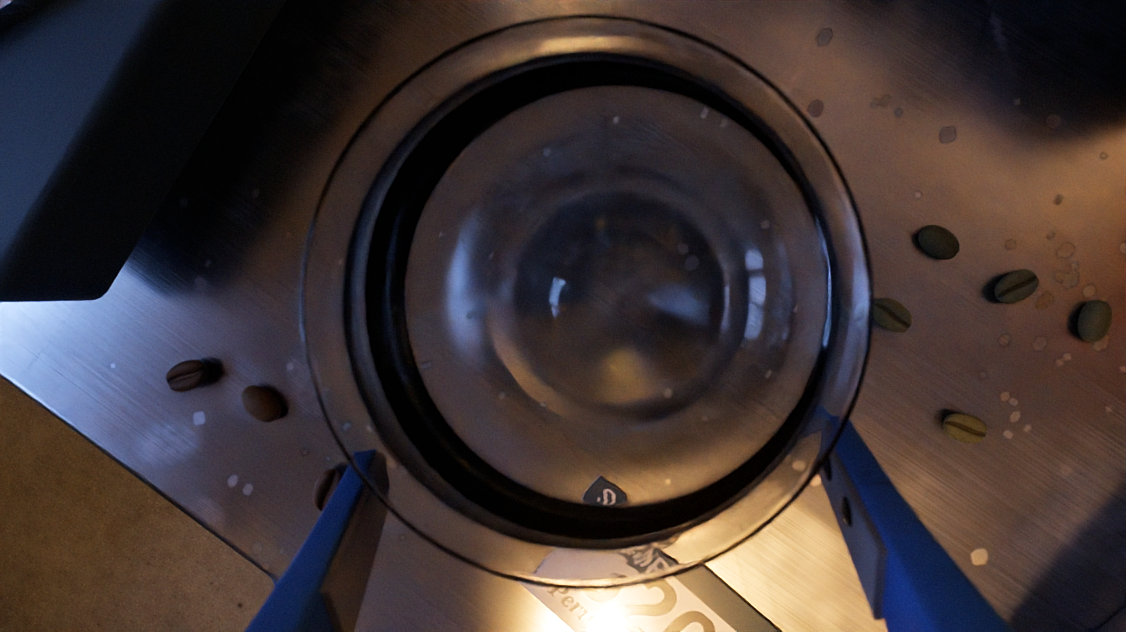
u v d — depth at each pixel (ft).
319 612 0.311
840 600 0.674
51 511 3.849
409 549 0.715
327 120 0.707
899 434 0.663
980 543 0.659
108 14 0.553
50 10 0.558
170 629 3.804
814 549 0.674
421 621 0.716
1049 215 0.643
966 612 0.264
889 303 0.643
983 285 0.651
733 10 0.664
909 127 0.652
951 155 0.649
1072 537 0.651
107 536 3.821
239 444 0.729
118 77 0.556
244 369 0.726
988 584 0.660
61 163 0.563
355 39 0.702
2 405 3.856
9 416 3.854
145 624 3.817
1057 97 0.638
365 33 0.700
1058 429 0.649
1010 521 0.656
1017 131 0.643
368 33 0.700
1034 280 0.631
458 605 0.712
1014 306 0.649
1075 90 0.637
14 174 0.566
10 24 0.560
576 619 0.696
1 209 0.568
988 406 0.654
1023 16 0.639
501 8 0.686
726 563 0.683
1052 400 0.648
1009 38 0.641
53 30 0.558
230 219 0.721
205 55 0.611
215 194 0.722
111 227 0.637
